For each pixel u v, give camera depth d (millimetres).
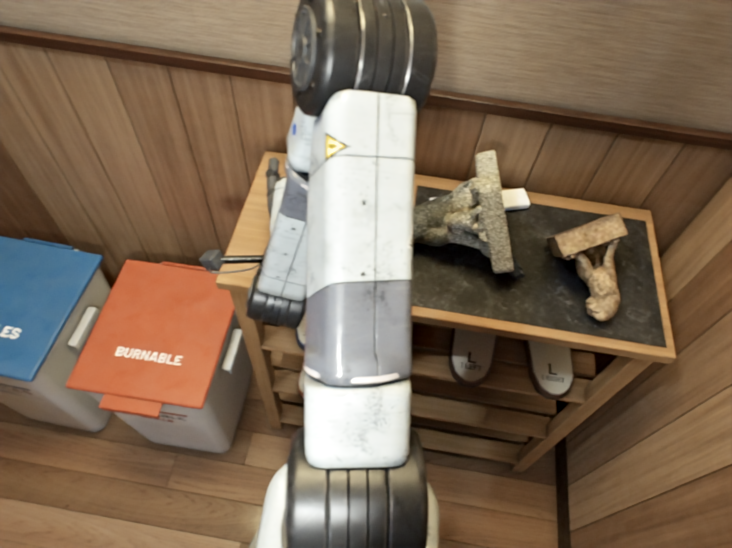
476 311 844
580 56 774
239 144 1018
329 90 400
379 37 394
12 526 1329
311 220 455
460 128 905
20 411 1402
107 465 1420
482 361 1046
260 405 1532
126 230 1323
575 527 1283
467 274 882
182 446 1437
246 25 819
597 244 786
